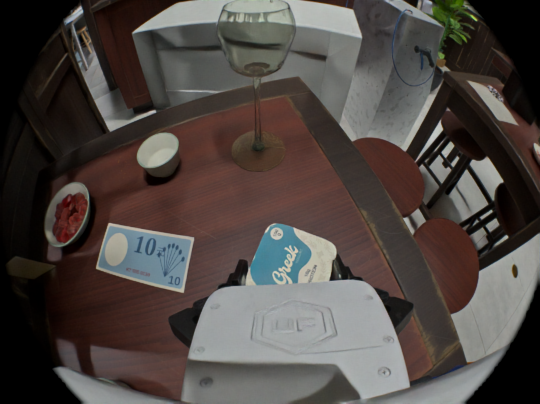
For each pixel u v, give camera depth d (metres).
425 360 0.223
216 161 0.363
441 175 1.299
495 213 0.719
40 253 0.268
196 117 0.410
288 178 0.351
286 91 0.451
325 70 0.694
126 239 0.296
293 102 0.434
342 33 0.570
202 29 0.620
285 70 0.730
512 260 1.000
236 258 0.293
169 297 0.264
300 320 0.109
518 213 0.658
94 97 1.645
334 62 0.662
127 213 0.316
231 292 0.139
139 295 0.261
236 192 0.337
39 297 0.231
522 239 0.463
